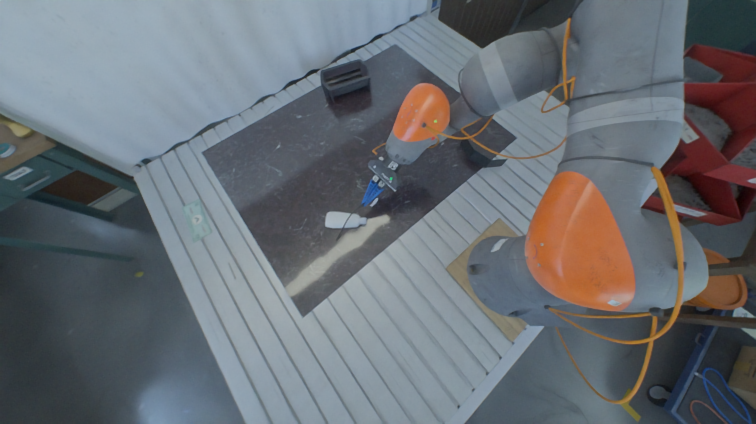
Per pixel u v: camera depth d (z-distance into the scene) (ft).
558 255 1.116
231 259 2.450
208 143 3.037
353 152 2.972
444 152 2.969
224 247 2.500
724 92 2.965
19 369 4.402
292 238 2.535
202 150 2.994
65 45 1.869
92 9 1.862
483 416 4.134
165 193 2.754
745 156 2.769
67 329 4.676
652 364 4.425
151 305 4.856
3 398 4.222
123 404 4.200
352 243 2.512
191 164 2.912
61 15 1.784
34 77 1.892
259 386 2.021
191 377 4.365
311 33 3.103
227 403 4.212
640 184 1.035
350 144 3.021
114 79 2.201
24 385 4.303
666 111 1.023
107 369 4.410
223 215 2.644
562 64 1.420
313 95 3.360
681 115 1.045
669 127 1.023
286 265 2.422
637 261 0.983
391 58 3.667
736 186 3.743
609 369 4.399
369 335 2.174
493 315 2.187
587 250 1.050
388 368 2.072
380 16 3.668
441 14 5.134
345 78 3.363
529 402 4.209
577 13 1.229
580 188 1.127
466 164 2.899
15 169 2.974
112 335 4.636
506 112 3.233
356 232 2.560
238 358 2.111
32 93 1.962
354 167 2.885
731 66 3.159
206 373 4.391
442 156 2.946
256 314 2.244
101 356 4.494
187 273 2.395
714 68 3.314
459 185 2.784
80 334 4.641
